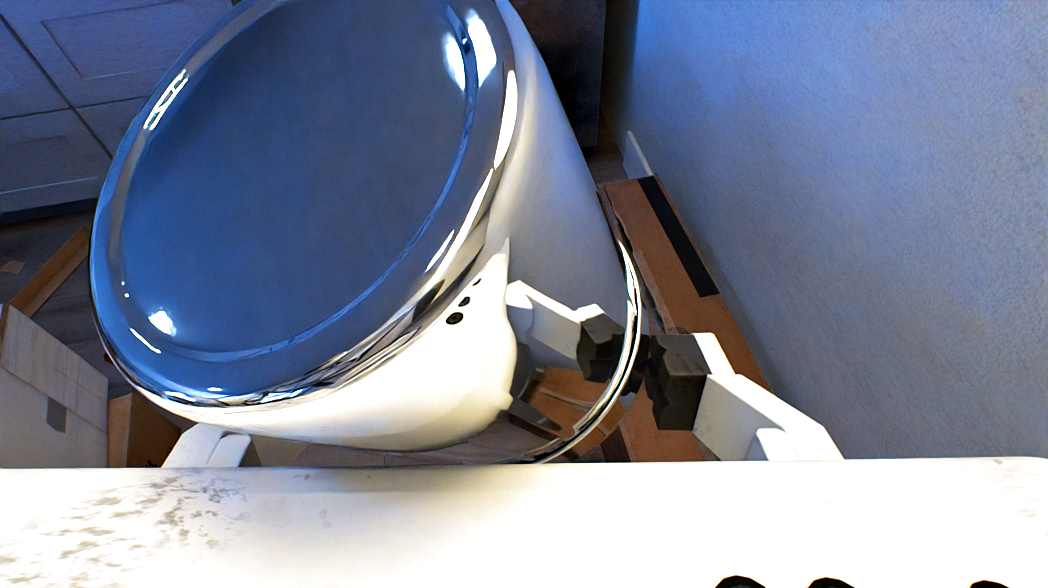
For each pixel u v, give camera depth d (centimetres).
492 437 8.9
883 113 71.8
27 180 169.1
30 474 8.9
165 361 6.3
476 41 6.3
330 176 6.5
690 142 132.9
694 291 120.6
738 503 8.3
